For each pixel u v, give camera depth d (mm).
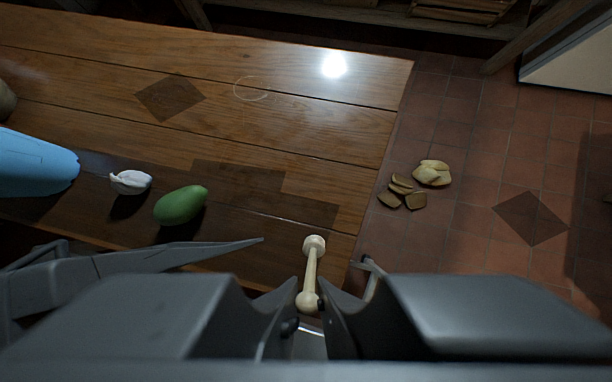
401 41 1267
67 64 391
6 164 249
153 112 356
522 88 1150
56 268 70
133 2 1355
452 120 1132
